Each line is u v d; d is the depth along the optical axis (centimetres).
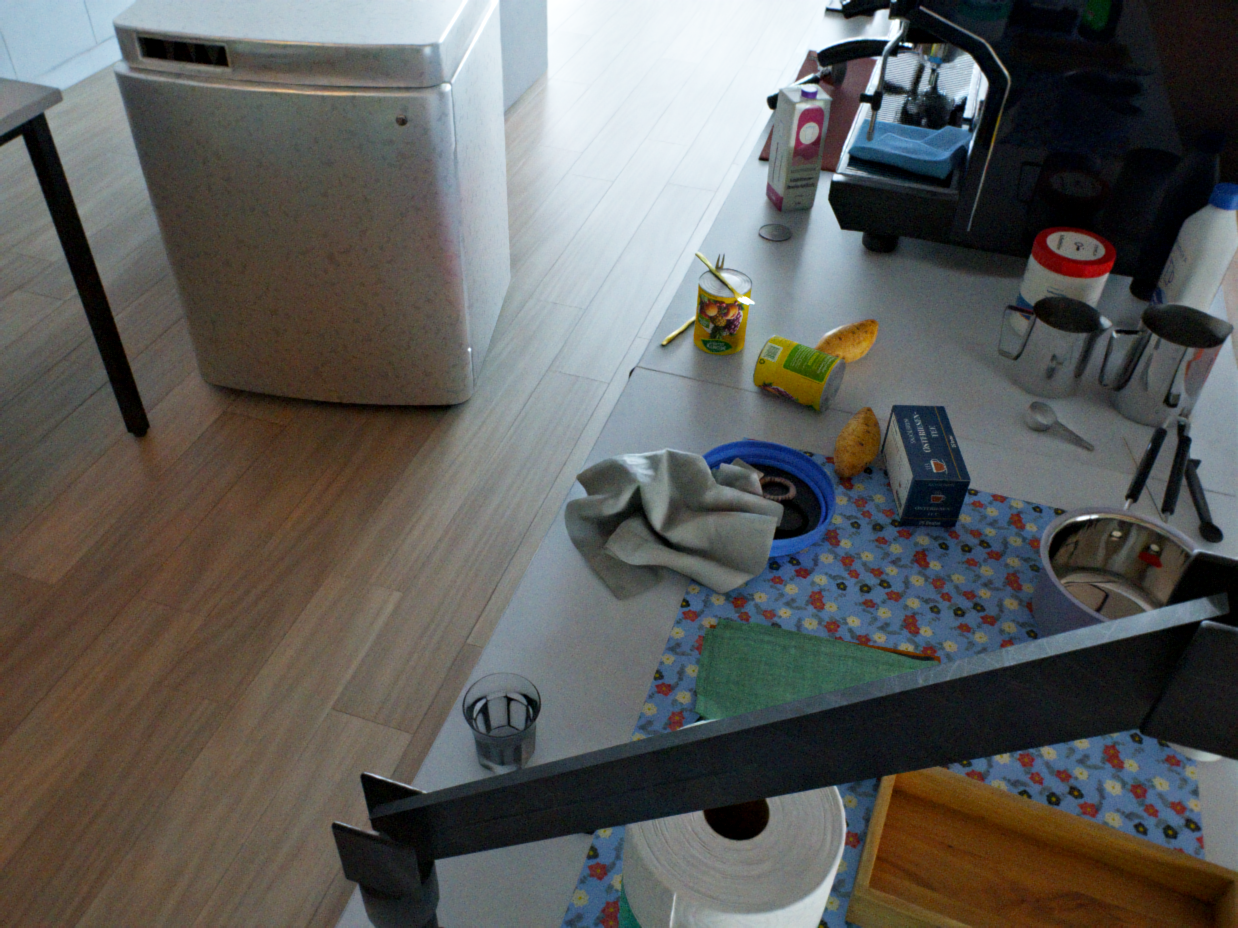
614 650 114.0
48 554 243.7
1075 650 39.8
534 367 302.7
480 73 260.6
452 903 92.7
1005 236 166.3
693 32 505.9
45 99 216.5
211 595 235.9
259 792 200.1
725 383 150.0
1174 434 144.3
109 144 400.2
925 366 154.5
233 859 190.0
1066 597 110.1
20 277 330.1
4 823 193.9
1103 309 167.3
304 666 222.2
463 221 256.3
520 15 425.0
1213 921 92.2
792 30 511.7
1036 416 145.3
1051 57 147.8
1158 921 92.0
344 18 233.7
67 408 283.1
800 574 122.9
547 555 124.2
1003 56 149.8
